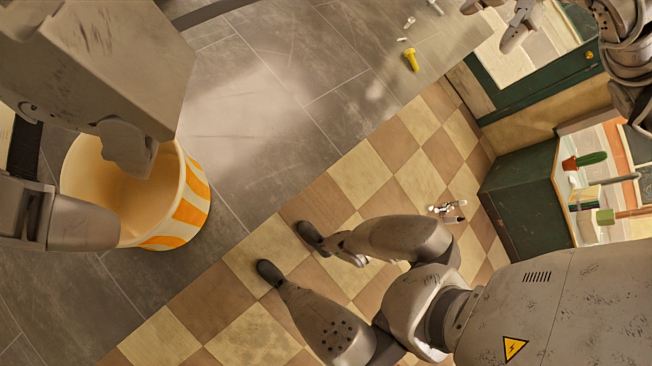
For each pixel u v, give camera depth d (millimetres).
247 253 939
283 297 661
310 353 931
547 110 1119
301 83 273
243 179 232
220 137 232
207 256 207
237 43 257
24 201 57
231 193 225
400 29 361
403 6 385
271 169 242
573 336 102
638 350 56
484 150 1578
